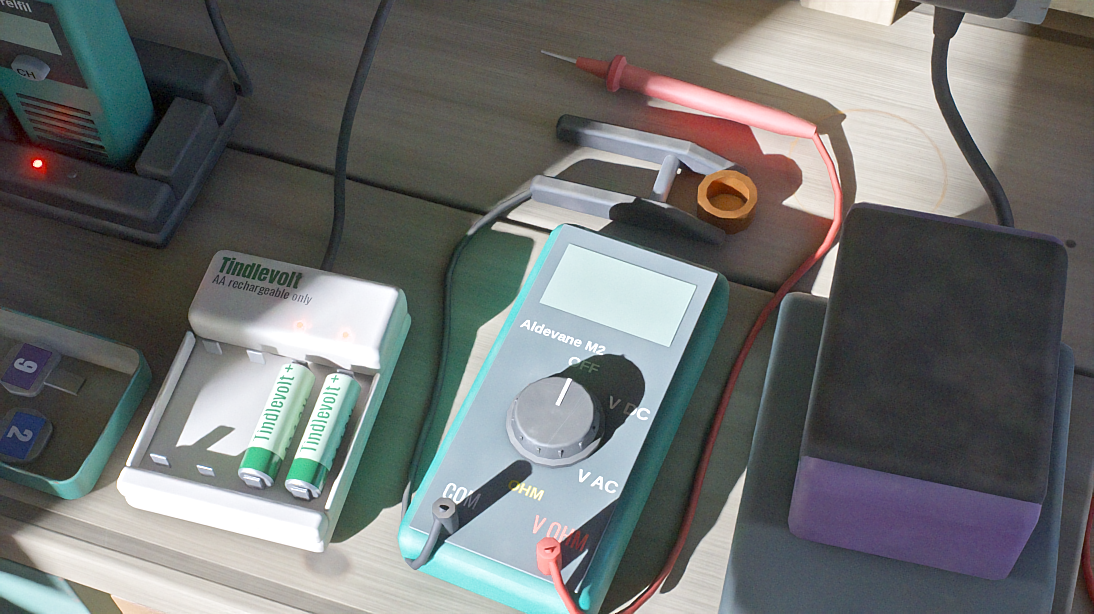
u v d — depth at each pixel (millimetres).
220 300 615
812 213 665
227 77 672
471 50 721
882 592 524
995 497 476
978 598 520
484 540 555
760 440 551
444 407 620
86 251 667
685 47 717
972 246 521
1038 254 518
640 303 606
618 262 617
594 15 730
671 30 723
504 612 573
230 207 677
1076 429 605
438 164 686
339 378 598
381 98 707
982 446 481
